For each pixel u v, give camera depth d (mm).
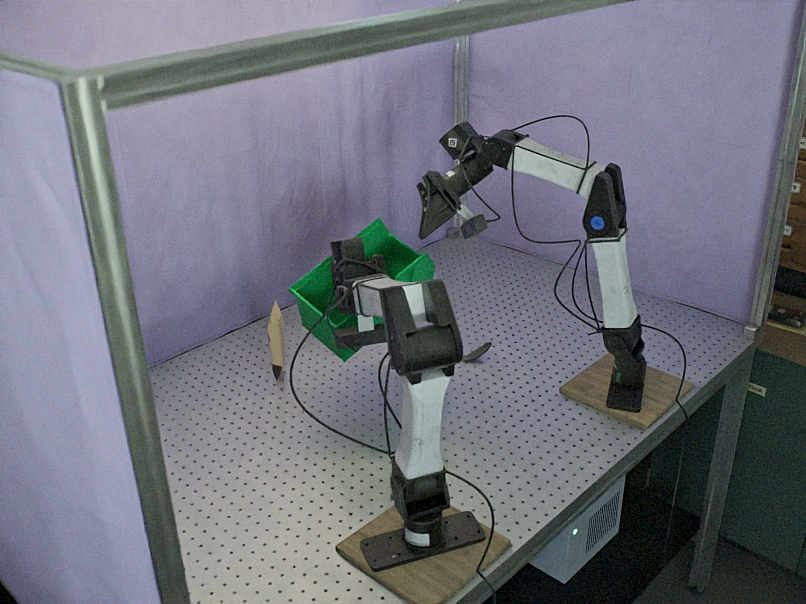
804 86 1748
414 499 1336
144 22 1678
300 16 1953
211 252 1968
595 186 1617
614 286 1705
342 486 1549
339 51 801
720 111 1929
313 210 2167
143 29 1681
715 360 1917
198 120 1838
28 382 886
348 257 1455
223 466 1608
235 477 1578
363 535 1413
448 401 1791
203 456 1637
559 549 2098
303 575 1358
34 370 862
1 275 832
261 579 1346
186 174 1852
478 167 1752
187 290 1952
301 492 1536
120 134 1710
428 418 1254
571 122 2220
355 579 1343
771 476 2299
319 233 2208
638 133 2091
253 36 1877
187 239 1907
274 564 1375
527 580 2144
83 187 653
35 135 666
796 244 2307
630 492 2439
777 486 2296
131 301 716
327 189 2177
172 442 1679
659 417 1722
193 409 1785
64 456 892
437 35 892
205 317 2010
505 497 1513
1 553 1278
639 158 2112
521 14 986
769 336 2189
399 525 1434
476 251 2493
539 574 2161
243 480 1569
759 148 1892
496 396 1805
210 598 1312
